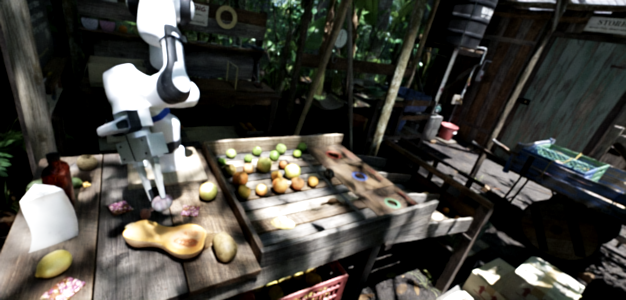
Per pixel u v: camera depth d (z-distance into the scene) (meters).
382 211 1.347
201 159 1.408
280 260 0.947
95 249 0.836
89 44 2.285
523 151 2.626
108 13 2.245
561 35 4.041
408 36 2.064
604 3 3.884
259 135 3.022
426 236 1.500
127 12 2.300
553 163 2.497
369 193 1.473
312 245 1.001
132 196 1.069
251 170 1.399
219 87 2.587
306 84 5.764
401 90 4.476
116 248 0.852
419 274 2.097
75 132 2.963
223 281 0.825
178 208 1.061
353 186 1.506
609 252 2.871
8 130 2.360
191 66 2.780
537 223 2.634
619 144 2.798
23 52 1.074
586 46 3.843
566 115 4.039
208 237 0.961
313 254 1.030
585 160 2.861
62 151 1.900
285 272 0.993
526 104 4.373
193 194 1.152
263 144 1.651
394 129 3.967
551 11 4.123
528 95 4.394
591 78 3.818
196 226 0.924
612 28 3.623
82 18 2.119
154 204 0.779
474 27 4.235
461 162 4.341
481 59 4.556
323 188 1.434
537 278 1.631
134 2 0.945
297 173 1.418
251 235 0.952
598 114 3.781
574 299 1.550
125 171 1.198
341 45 3.061
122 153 0.778
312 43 4.626
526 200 3.576
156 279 0.787
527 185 4.020
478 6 4.112
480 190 3.582
